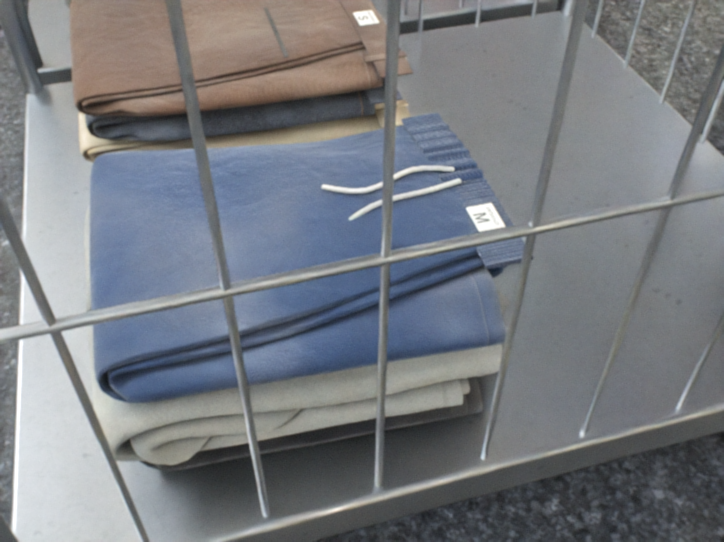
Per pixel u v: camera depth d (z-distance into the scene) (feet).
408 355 1.817
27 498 1.969
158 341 1.773
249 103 2.546
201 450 1.892
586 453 2.115
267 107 2.652
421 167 2.170
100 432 1.519
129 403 1.783
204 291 1.339
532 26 3.723
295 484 1.992
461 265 1.950
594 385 2.212
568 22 3.749
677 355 2.289
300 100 2.679
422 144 2.293
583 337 2.339
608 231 2.678
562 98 1.255
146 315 1.812
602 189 2.841
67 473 2.019
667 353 2.295
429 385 1.988
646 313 2.407
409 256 1.409
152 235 1.983
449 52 3.553
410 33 3.685
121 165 2.221
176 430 1.784
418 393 1.973
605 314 2.405
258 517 1.928
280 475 2.011
